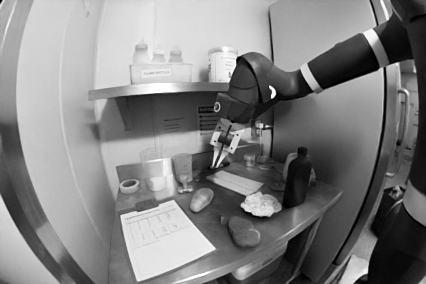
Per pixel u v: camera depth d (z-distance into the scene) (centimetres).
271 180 71.6
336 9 43.3
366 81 44.2
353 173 55.8
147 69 42.8
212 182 72.0
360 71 23.2
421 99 7.3
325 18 50.6
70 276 14.3
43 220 14.1
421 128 7.9
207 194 54.0
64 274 13.4
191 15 66.0
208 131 86.4
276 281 71.8
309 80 33.5
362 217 50.3
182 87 46.1
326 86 32.7
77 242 23.1
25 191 11.4
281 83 37.0
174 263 30.3
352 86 50.8
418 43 5.1
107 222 49.0
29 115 14.1
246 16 79.1
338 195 53.5
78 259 20.3
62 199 23.0
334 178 65.4
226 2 71.3
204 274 28.3
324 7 48.1
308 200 53.3
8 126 8.6
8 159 8.4
